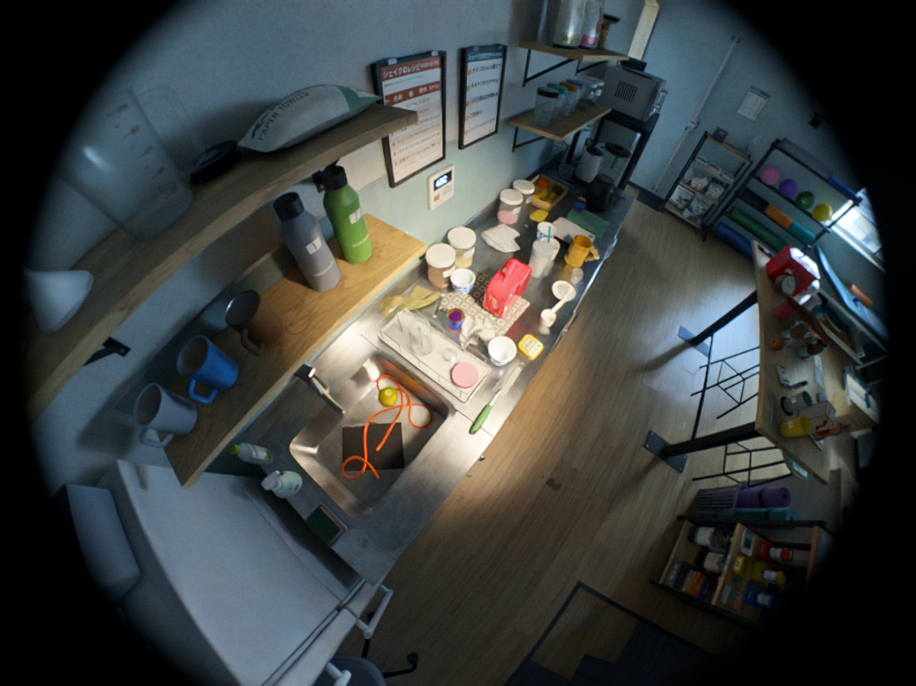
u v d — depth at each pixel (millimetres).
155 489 364
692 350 1931
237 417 418
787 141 1451
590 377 1817
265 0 220
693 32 1482
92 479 325
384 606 675
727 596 700
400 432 966
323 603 475
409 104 554
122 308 184
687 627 966
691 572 1047
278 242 523
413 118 368
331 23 310
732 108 1738
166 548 287
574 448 1582
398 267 590
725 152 2082
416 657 959
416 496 729
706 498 1293
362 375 959
